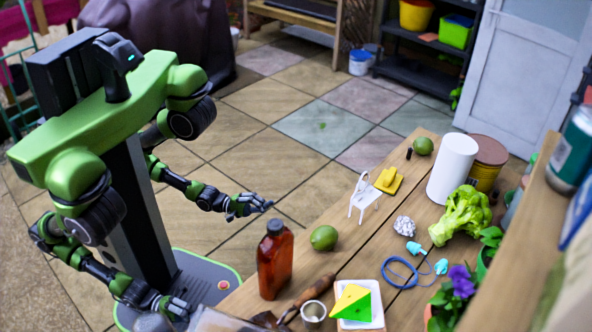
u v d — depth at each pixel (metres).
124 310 1.398
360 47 3.872
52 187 0.677
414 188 1.087
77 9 3.021
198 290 1.500
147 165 1.306
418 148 1.173
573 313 0.228
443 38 2.980
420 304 0.780
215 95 3.271
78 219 0.717
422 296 0.796
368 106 3.189
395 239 0.927
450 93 3.175
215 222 2.136
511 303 0.326
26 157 0.666
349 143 2.763
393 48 4.015
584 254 0.258
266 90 3.355
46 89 0.771
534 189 0.459
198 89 1.044
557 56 2.146
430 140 1.173
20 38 2.721
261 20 4.364
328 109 3.127
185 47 2.978
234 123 2.929
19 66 3.082
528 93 2.419
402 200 1.038
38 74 0.749
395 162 1.169
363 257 0.883
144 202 1.215
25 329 1.504
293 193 2.341
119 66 0.745
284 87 3.407
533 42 2.224
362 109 3.146
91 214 0.736
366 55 3.572
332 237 0.863
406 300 0.789
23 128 2.626
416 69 3.441
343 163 2.580
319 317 0.744
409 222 0.930
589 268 0.228
